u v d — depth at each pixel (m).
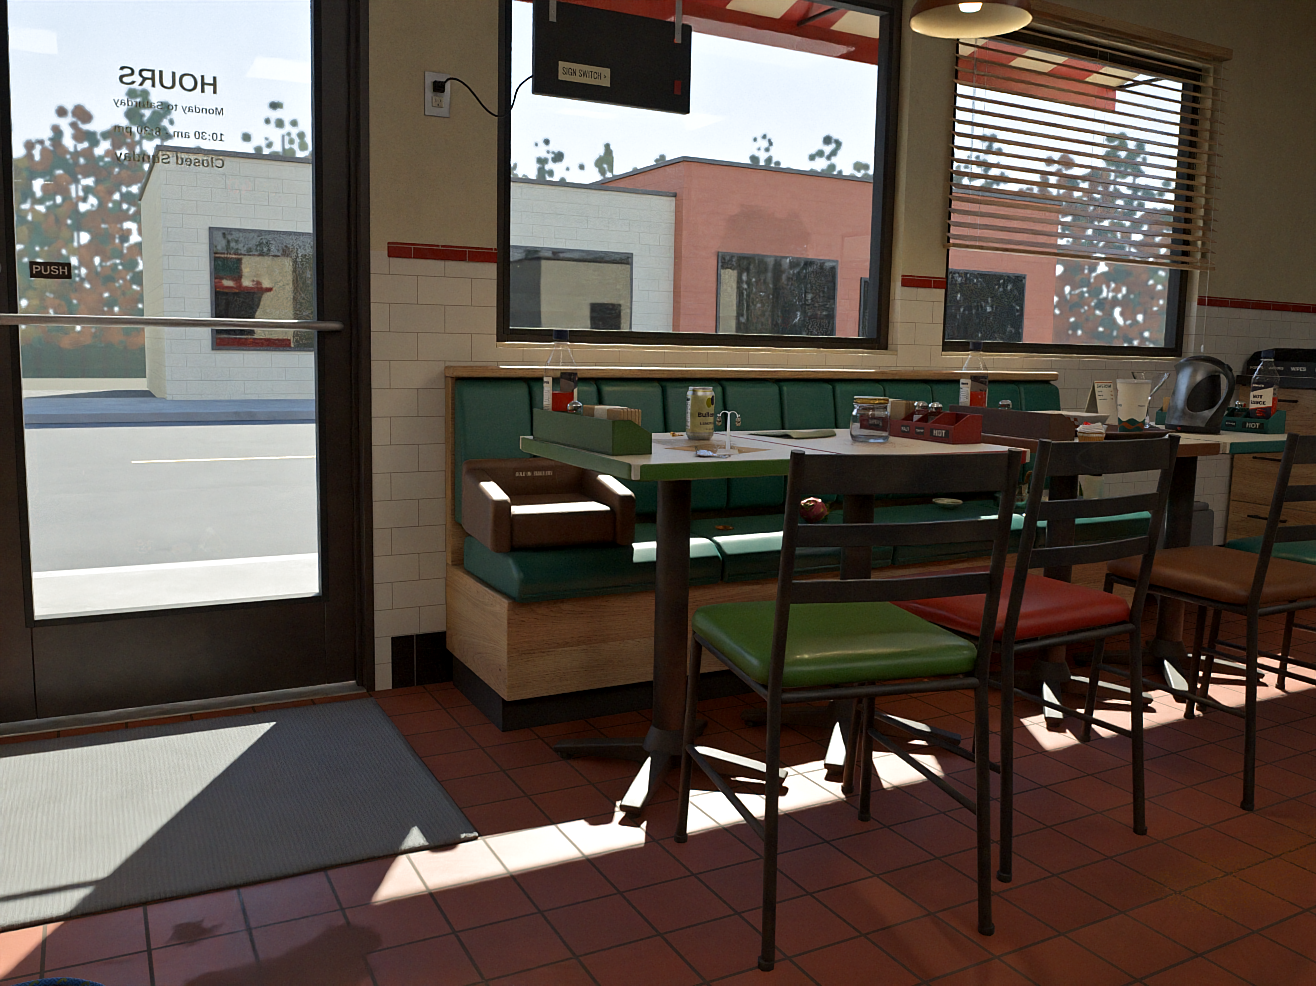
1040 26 3.830
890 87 3.584
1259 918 1.834
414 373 2.896
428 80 2.812
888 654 1.731
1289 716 2.884
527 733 2.660
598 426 2.148
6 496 2.535
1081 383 4.125
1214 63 4.276
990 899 1.775
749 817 1.742
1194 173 4.222
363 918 1.786
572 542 2.647
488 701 2.744
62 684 2.642
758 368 3.393
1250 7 4.343
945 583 1.687
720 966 1.673
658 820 2.189
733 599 2.869
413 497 2.937
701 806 2.260
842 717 2.631
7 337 2.496
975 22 2.760
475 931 1.757
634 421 2.131
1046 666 2.980
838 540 1.612
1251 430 3.151
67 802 2.174
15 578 2.565
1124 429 2.872
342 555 2.935
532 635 2.604
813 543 1.605
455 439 2.889
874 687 1.709
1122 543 2.036
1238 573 2.383
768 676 1.677
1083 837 2.143
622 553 2.672
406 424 2.903
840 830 2.159
